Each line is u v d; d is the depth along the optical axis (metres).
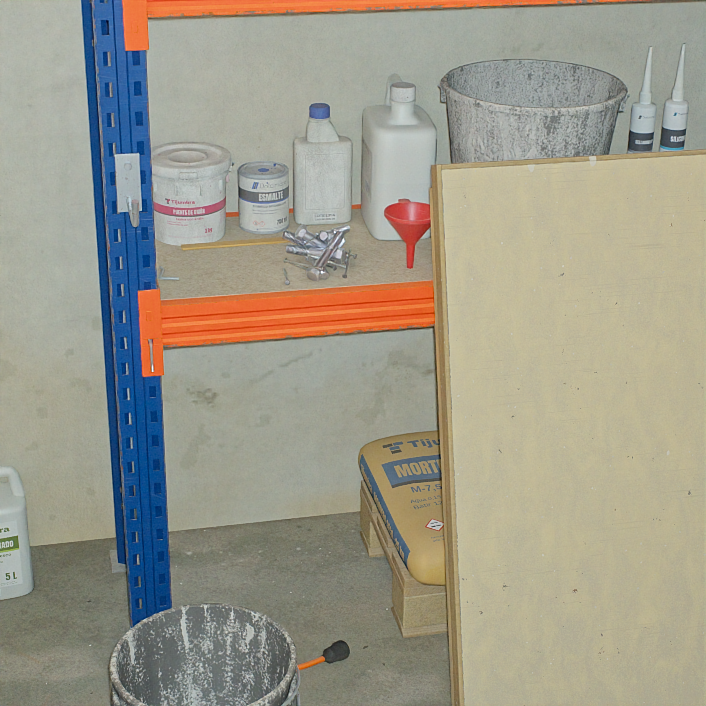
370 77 2.976
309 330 2.603
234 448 3.280
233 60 2.897
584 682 2.548
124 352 2.536
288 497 3.368
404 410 3.337
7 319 3.027
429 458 3.169
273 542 3.302
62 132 2.883
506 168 2.394
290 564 3.224
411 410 3.341
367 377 3.278
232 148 2.975
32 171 2.904
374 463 3.173
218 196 2.763
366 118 2.812
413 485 3.079
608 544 2.523
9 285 2.996
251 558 3.243
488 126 2.664
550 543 2.500
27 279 2.999
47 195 2.932
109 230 2.434
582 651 2.540
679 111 2.949
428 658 2.933
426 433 3.273
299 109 2.971
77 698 2.803
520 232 2.414
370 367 3.268
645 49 3.085
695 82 3.144
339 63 2.948
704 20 3.086
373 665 2.909
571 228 2.432
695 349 2.510
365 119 2.818
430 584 2.878
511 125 2.640
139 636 2.303
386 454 3.191
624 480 2.514
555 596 2.515
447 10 2.951
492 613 2.493
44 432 3.157
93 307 3.058
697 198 2.474
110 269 2.465
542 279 2.433
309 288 2.600
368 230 2.864
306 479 3.358
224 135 2.960
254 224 2.830
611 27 3.046
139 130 2.372
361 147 3.037
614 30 3.050
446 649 2.960
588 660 2.544
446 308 2.403
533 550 2.494
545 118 2.622
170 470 3.268
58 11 2.781
